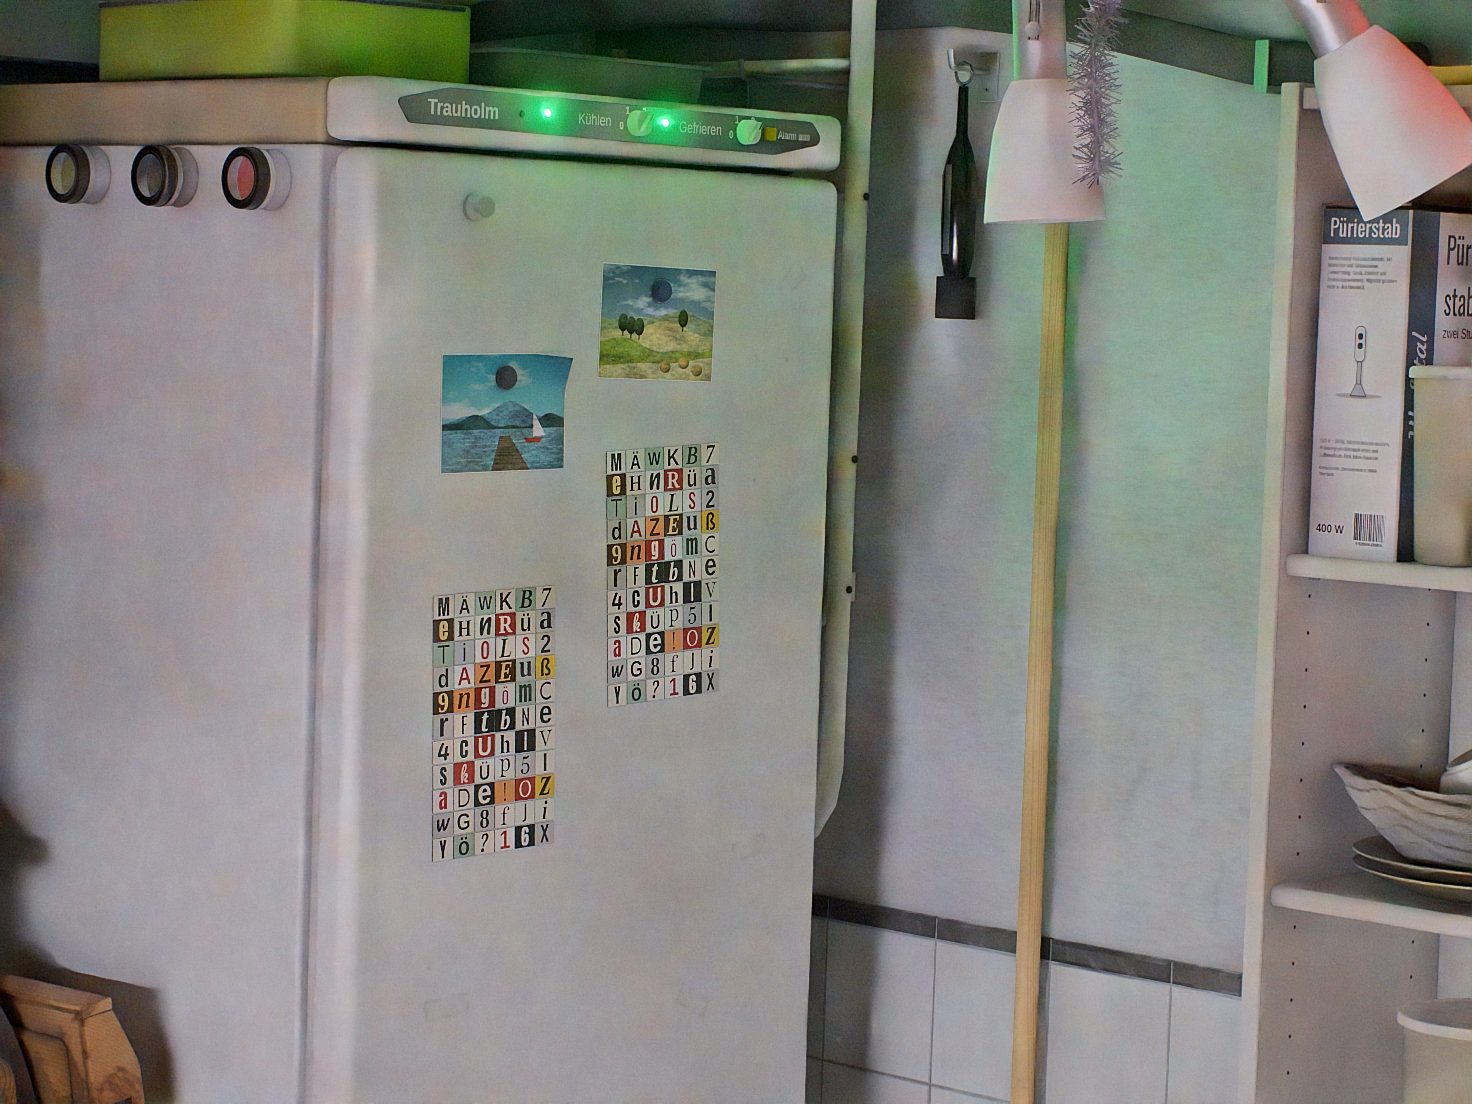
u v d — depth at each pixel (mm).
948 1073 3795
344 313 3139
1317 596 3178
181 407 3300
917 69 3801
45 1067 3189
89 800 3410
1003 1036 3743
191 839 3305
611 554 3354
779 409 3502
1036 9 2752
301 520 3186
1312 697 3183
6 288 3482
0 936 3515
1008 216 2757
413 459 3176
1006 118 2768
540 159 3275
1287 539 3140
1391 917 3075
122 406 3360
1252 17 3506
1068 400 3674
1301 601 3161
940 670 3800
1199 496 3564
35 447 3456
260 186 3161
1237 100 3521
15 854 3495
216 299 3261
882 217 3840
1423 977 3341
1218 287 3542
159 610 3329
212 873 3285
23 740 3481
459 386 3207
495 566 3254
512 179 3235
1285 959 3182
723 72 3765
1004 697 3741
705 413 3430
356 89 3121
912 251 3812
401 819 3195
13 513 3483
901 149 3819
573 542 3320
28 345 3460
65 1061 3195
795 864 3565
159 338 3319
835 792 3677
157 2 3353
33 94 3444
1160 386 3593
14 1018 3247
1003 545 3737
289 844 3209
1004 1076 3743
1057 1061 3694
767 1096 3559
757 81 3734
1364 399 3101
